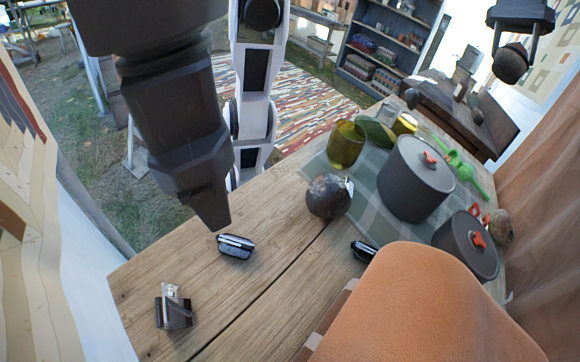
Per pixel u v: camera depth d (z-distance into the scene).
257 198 0.360
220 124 0.115
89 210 0.400
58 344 0.084
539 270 0.293
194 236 0.282
